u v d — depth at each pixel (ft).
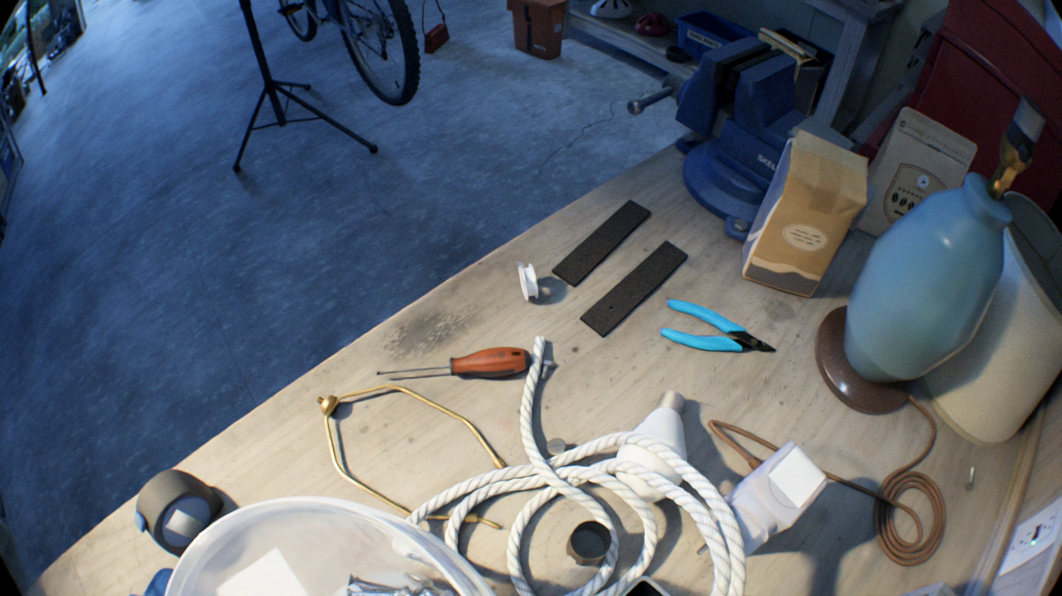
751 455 1.403
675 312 1.721
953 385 1.362
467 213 6.186
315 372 1.576
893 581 1.094
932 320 1.064
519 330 1.680
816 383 1.540
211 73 9.305
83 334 5.031
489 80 8.163
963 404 1.329
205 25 11.750
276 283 5.548
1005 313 1.124
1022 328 1.059
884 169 1.732
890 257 1.177
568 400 1.528
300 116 7.722
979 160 1.804
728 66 1.658
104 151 7.830
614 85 8.079
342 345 5.054
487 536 1.278
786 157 1.462
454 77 8.257
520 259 1.862
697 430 1.460
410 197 6.378
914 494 1.262
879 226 1.892
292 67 8.950
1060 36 1.737
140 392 4.591
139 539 1.154
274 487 1.331
